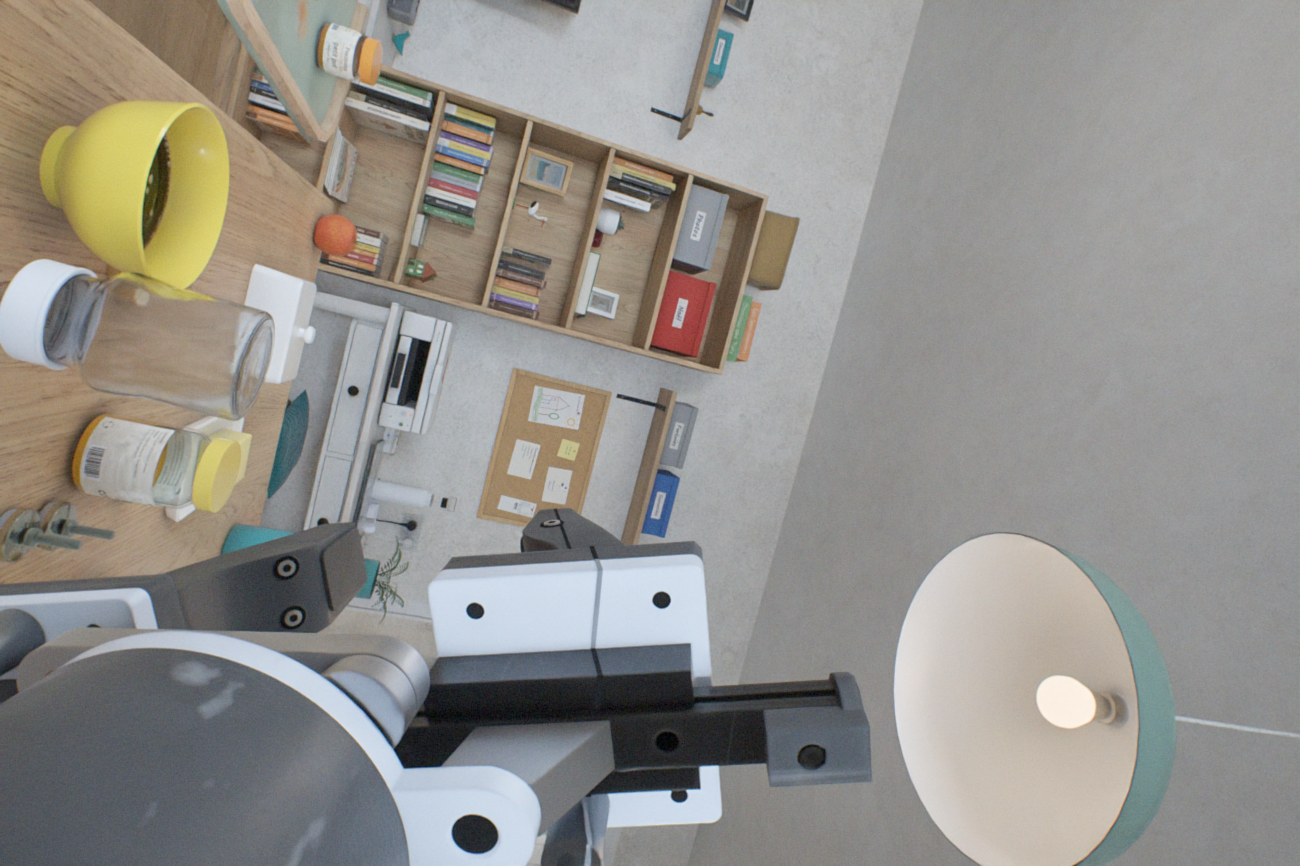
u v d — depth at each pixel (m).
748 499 3.189
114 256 0.457
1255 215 1.472
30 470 0.516
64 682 0.076
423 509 2.858
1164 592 1.470
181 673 0.078
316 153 2.586
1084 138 1.991
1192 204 1.618
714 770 0.113
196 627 0.143
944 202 2.590
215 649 0.083
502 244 2.519
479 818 0.086
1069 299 1.907
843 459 2.855
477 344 2.832
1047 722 0.932
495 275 2.671
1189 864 1.302
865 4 3.046
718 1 2.767
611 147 2.566
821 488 2.971
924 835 1.949
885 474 2.548
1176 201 1.660
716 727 0.101
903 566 2.324
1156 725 0.661
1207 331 1.513
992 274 2.238
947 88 2.751
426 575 2.891
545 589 0.108
